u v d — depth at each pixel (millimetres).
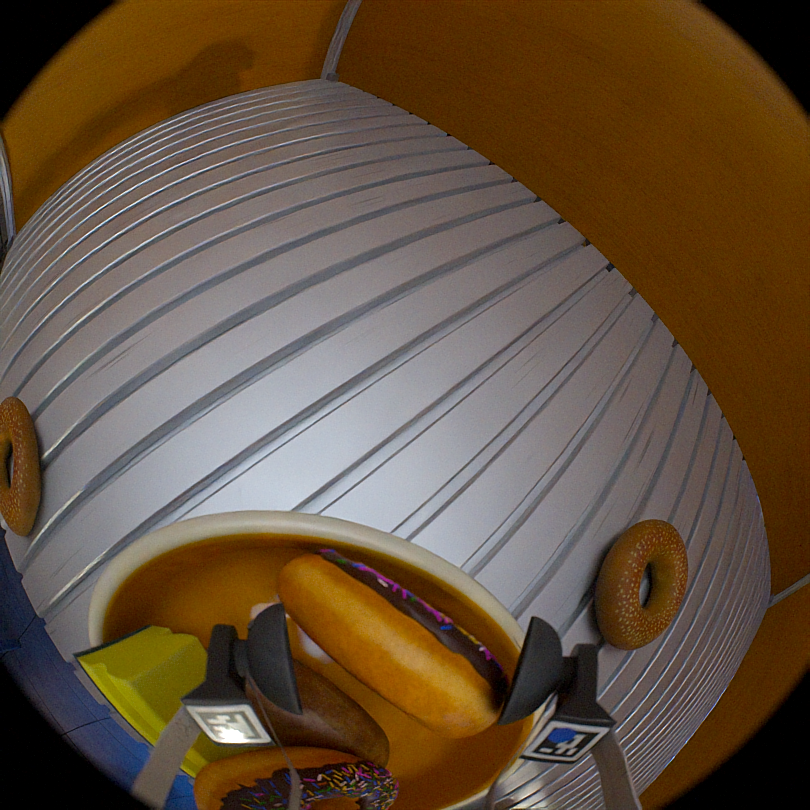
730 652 180
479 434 233
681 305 338
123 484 158
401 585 166
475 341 265
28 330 160
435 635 83
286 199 287
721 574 235
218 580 152
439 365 248
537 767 119
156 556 97
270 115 368
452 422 231
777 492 270
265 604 155
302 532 116
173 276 224
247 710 51
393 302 262
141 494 160
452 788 78
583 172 343
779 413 252
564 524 220
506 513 213
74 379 176
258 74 394
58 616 82
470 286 290
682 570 189
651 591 203
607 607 175
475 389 248
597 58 204
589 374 285
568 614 191
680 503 257
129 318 200
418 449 218
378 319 251
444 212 331
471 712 72
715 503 272
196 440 184
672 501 254
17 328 156
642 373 311
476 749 109
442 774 99
